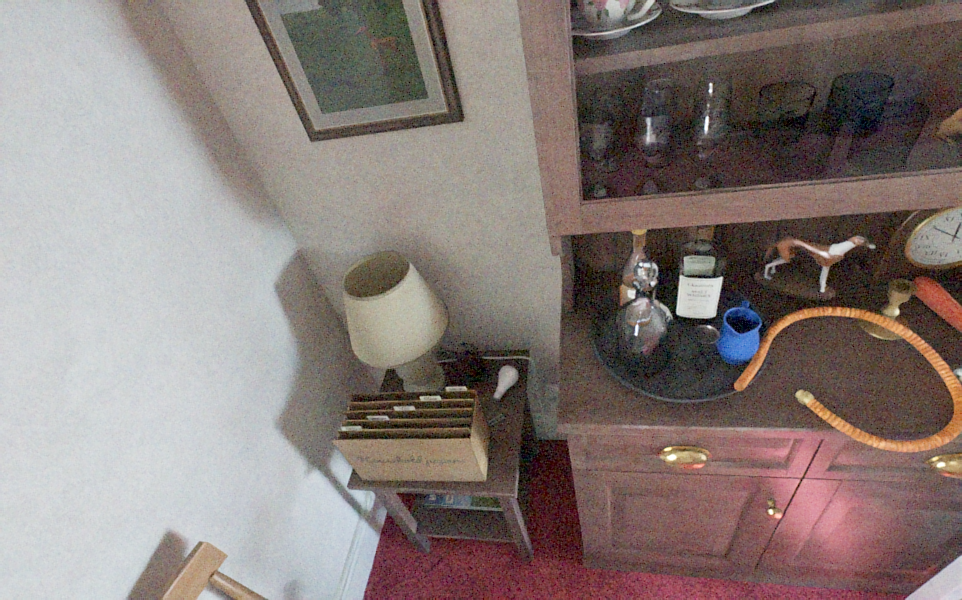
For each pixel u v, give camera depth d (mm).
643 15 657
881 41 786
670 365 962
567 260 1043
